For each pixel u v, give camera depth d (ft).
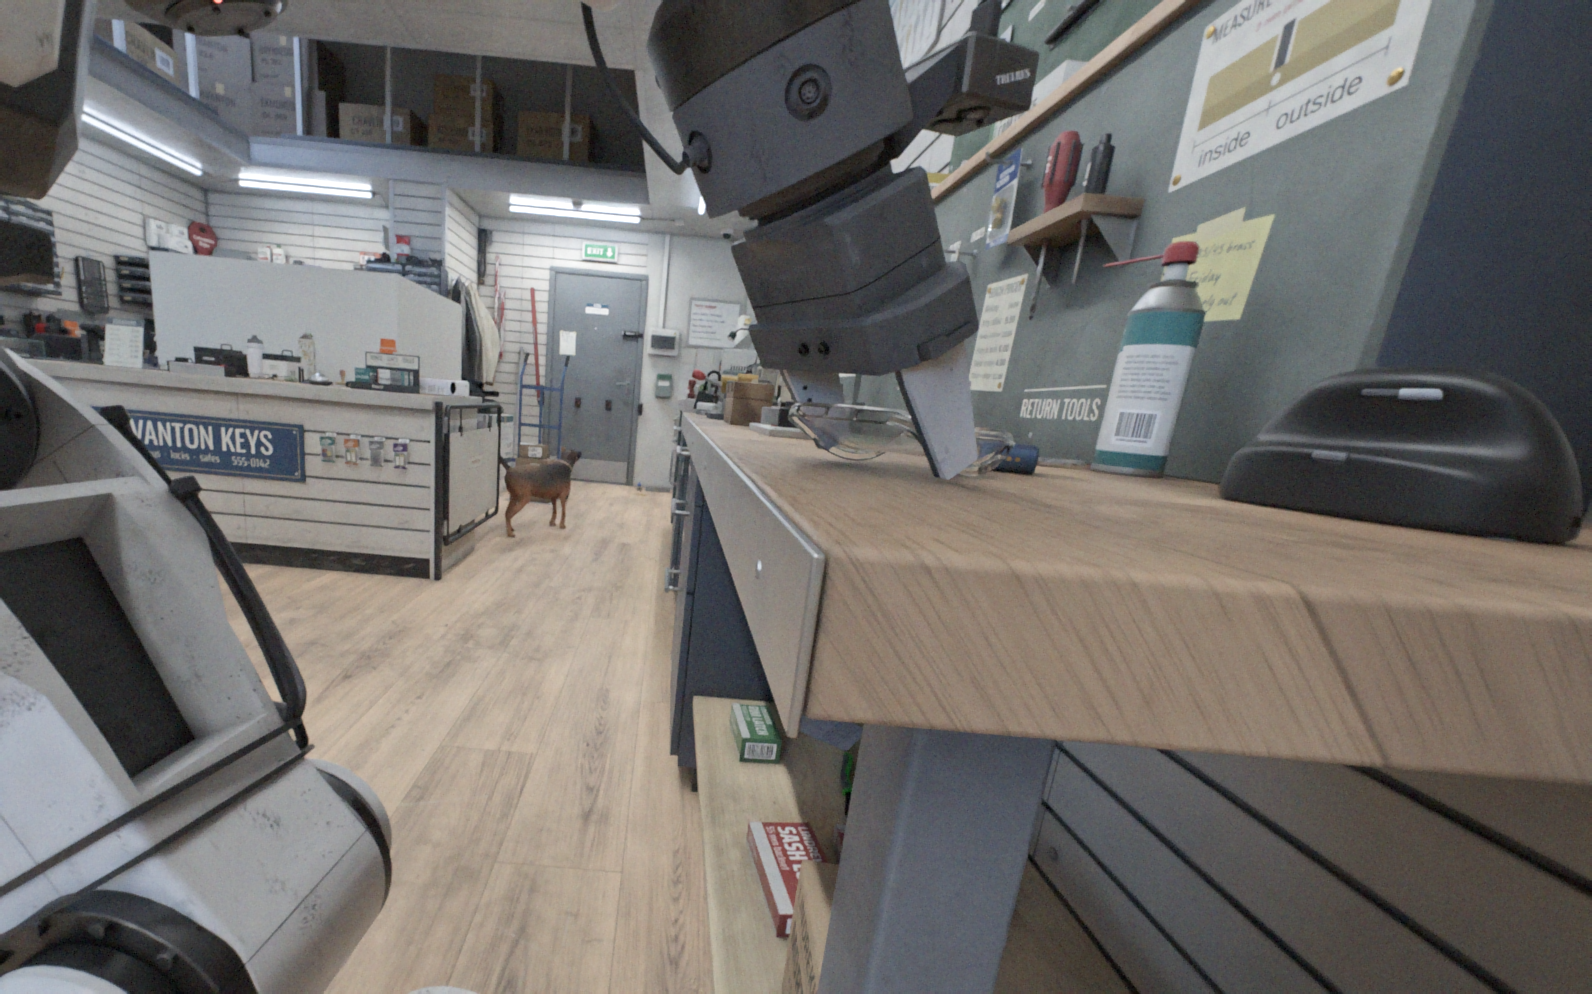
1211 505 0.974
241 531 9.116
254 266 10.616
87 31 1.154
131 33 13.664
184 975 0.940
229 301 10.736
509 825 4.213
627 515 15.715
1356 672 0.429
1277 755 0.445
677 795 4.697
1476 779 1.543
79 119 1.187
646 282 19.519
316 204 19.148
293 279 10.672
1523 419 0.836
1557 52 1.192
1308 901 1.900
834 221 0.759
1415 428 0.914
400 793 4.437
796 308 0.913
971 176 3.230
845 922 0.686
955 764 0.557
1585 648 0.424
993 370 2.825
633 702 6.073
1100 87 2.252
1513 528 0.832
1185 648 0.426
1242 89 1.657
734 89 0.713
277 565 9.247
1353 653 0.426
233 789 1.119
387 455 8.848
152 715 1.209
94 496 1.146
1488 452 0.854
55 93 1.079
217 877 1.021
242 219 19.262
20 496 1.035
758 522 0.648
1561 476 0.818
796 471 0.916
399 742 5.056
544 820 4.293
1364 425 0.964
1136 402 1.623
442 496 9.298
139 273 16.281
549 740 5.281
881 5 0.703
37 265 1.142
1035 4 3.826
